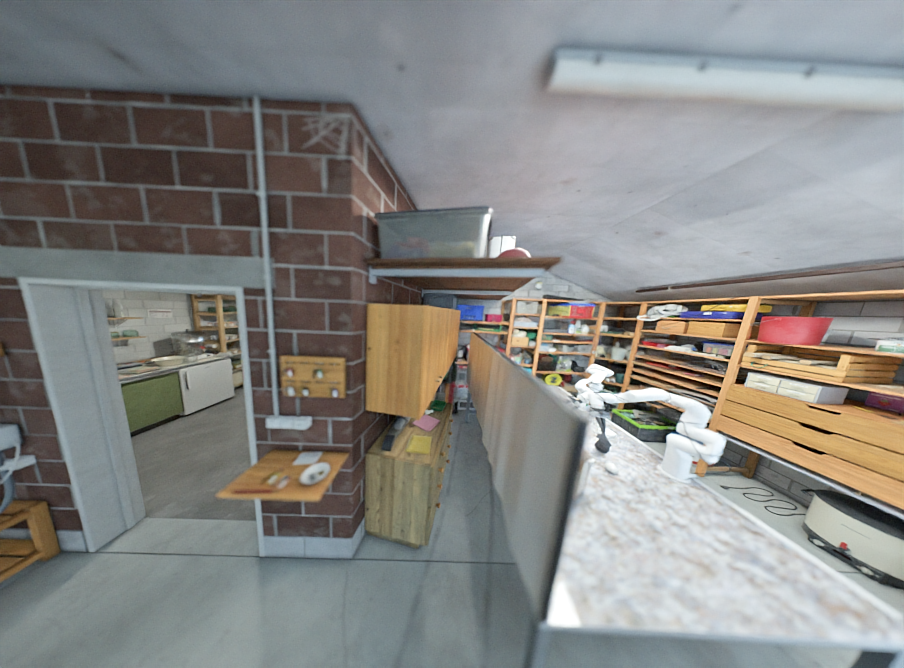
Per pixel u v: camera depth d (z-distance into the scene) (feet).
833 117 2.362
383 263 2.974
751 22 1.658
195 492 4.665
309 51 1.970
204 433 6.759
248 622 2.799
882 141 2.389
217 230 2.669
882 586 3.485
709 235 4.522
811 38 1.735
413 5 1.644
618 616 1.841
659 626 1.791
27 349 2.914
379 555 3.622
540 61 1.971
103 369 3.448
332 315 2.859
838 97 2.012
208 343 9.215
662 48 1.839
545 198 4.272
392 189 3.630
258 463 2.903
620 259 6.719
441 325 4.357
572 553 2.316
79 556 3.431
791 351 5.026
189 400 7.682
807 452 4.142
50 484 3.281
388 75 2.144
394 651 2.613
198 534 3.828
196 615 2.842
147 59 2.092
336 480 3.294
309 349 2.938
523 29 1.755
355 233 2.747
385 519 3.755
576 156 3.119
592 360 9.122
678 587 2.059
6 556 3.391
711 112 2.381
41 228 2.656
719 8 1.591
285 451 3.161
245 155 2.530
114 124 2.467
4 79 2.348
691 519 2.774
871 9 1.564
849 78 1.916
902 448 3.306
